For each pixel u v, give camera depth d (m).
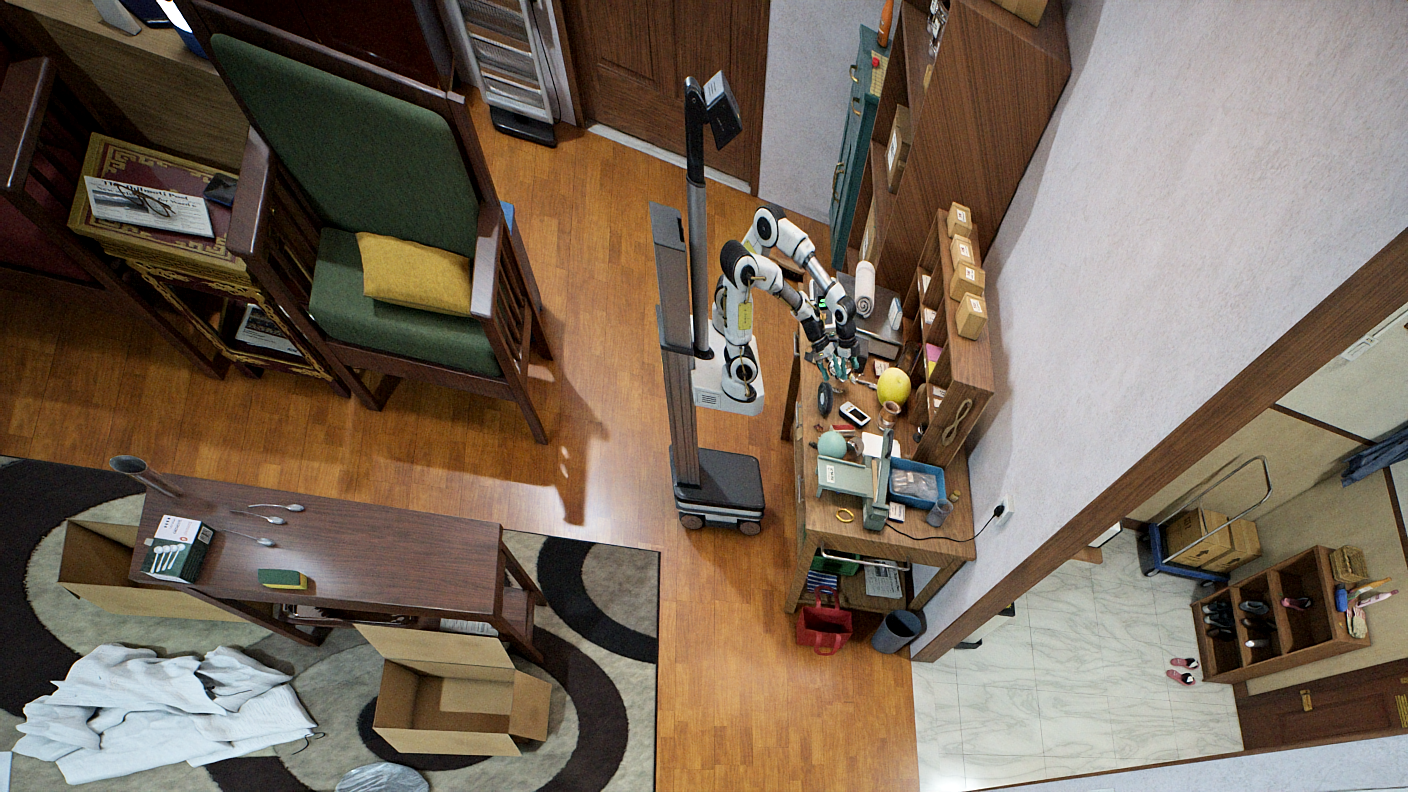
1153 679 3.268
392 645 1.669
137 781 1.616
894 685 2.616
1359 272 0.801
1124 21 1.272
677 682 2.247
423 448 2.067
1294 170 0.898
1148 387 1.202
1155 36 1.182
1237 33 0.996
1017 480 1.727
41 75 1.369
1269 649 3.241
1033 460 1.639
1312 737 3.055
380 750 1.840
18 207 1.352
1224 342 1.022
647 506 2.340
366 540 1.477
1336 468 2.896
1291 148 0.902
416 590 1.497
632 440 2.371
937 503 1.872
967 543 1.977
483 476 2.126
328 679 1.825
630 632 2.209
